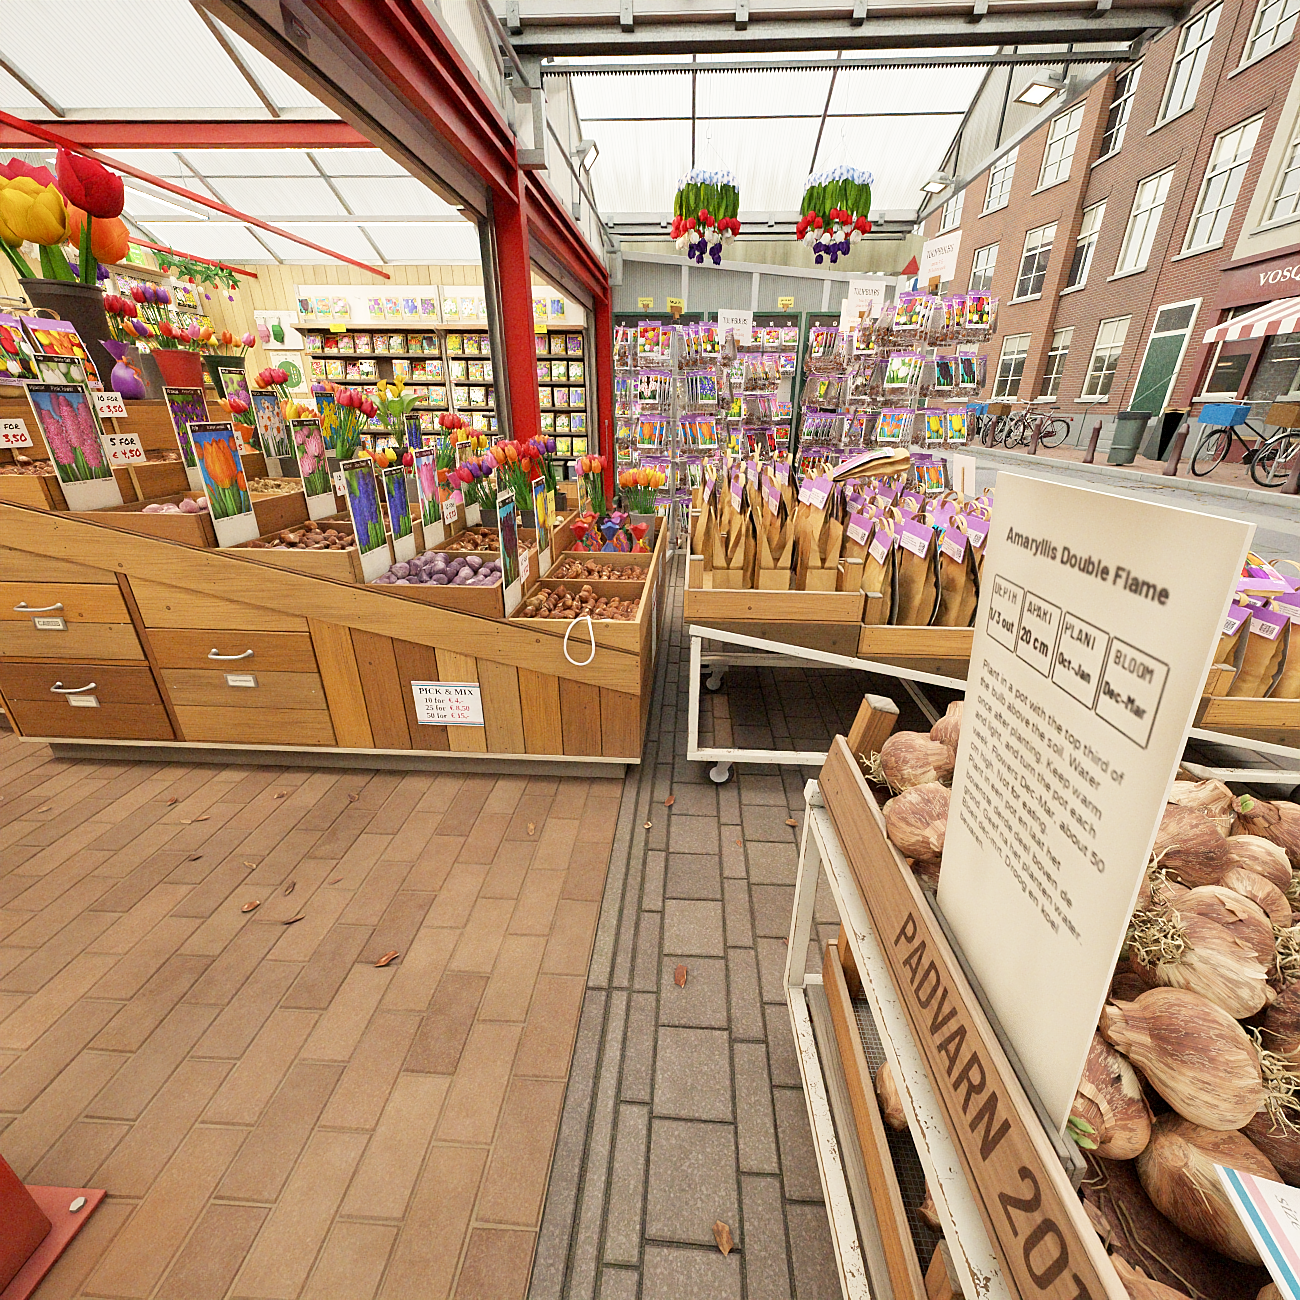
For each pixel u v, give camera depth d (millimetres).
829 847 855
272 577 1682
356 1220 909
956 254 3506
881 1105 870
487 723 1840
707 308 6279
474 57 2467
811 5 2617
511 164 2865
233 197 5283
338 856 1619
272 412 2465
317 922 1415
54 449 1640
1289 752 1720
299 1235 891
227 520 1729
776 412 4737
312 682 1811
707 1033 1173
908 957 599
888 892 663
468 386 6375
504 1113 1041
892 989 650
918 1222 781
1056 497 380
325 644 1762
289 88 2804
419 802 1842
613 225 5775
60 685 1860
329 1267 859
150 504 1923
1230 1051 416
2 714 2219
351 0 1626
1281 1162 458
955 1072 500
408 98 1957
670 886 1526
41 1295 835
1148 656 313
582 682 1764
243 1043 1152
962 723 532
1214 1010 440
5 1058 1128
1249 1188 393
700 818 1777
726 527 2421
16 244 2315
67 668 1840
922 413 4172
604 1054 1137
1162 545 299
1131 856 335
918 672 1686
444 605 1690
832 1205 807
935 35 2693
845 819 811
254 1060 1122
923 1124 529
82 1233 894
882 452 2325
